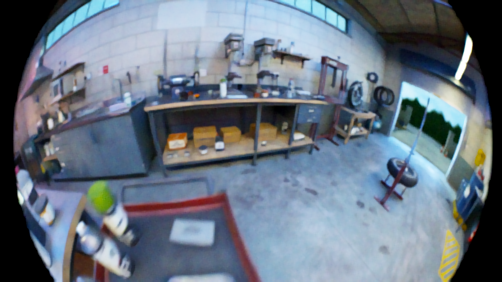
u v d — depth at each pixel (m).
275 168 1.958
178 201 0.384
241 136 2.232
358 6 1.635
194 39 1.491
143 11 0.981
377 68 3.030
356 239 0.953
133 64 1.295
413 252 0.516
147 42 1.246
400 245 0.693
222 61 1.771
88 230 0.105
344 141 2.786
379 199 1.349
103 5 0.563
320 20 1.879
